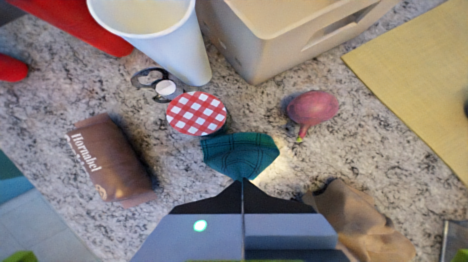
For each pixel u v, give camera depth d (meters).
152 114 0.240
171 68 0.168
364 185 0.241
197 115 0.141
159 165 0.238
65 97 0.239
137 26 0.146
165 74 0.155
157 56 0.139
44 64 0.239
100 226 0.236
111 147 0.190
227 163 0.149
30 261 0.052
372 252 0.217
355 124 0.242
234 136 0.233
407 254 0.199
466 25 0.243
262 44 0.130
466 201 0.242
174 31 0.108
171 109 0.140
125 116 0.239
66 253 1.114
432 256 0.240
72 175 0.237
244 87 0.242
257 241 0.051
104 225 0.236
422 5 0.247
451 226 0.232
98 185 0.176
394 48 0.242
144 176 0.210
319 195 0.236
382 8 0.175
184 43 0.128
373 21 0.207
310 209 0.066
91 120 0.211
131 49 0.236
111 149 0.189
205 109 0.141
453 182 0.242
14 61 0.223
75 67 0.240
